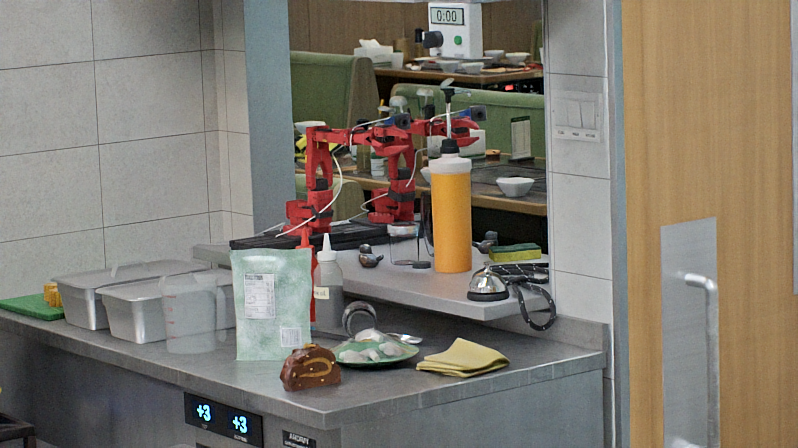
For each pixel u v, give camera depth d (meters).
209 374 4.188
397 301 4.517
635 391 2.935
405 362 4.229
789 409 3.104
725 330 2.998
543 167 7.795
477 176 7.637
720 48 2.934
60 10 5.025
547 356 4.233
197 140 5.293
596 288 4.284
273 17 5.217
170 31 5.213
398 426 3.970
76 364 4.673
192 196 5.301
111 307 4.543
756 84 2.988
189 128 5.275
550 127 4.333
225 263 5.039
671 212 2.904
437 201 4.649
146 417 4.455
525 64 12.082
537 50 13.193
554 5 4.276
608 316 4.265
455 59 12.172
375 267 4.770
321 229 4.974
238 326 4.297
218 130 5.327
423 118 8.372
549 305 4.360
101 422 4.615
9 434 4.554
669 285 2.914
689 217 2.928
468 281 4.563
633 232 2.898
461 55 3.998
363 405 3.909
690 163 2.919
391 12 12.584
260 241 4.927
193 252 5.148
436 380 4.067
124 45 5.140
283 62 5.248
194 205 5.307
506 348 4.319
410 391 3.988
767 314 3.051
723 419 3.014
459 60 12.191
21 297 4.982
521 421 4.152
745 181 2.993
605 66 4.180
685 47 2.890
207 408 4.245
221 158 5.332
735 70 2.958
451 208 4.638
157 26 5.190
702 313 2.962
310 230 4.935
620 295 4.234
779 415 3.091
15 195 5.006
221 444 4.229
